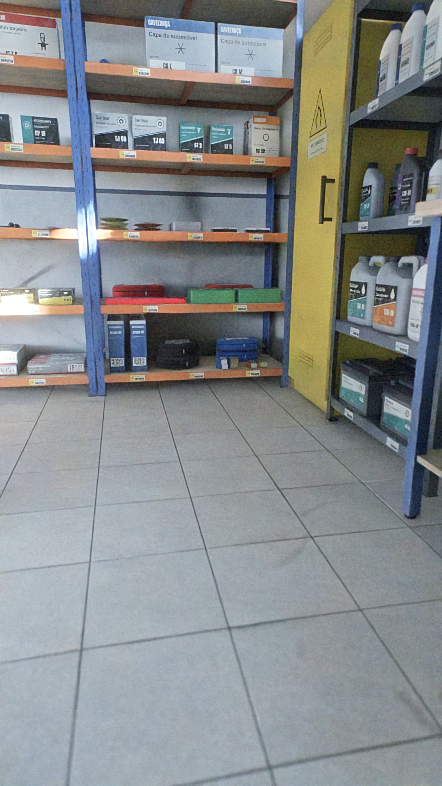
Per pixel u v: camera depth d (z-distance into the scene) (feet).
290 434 7.340
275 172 10.033
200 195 10.114
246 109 9.855
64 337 10.273
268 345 11.081
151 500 5.363
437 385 5.181
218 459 6.430
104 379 9.156
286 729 2.824
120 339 9.212
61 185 9.572
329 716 2.905
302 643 3.426
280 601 3.828
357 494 5.529
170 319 10.613
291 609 3.745
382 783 2.560
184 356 9.573
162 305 9.039
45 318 10.108
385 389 6.316
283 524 4.903
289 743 2.747
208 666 3.233
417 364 4.708
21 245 9.692
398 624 3.614
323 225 7.844
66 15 7.687
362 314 6.915
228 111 9.836
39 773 2.597
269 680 3.134
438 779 2.587
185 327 10.720
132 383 10.144
